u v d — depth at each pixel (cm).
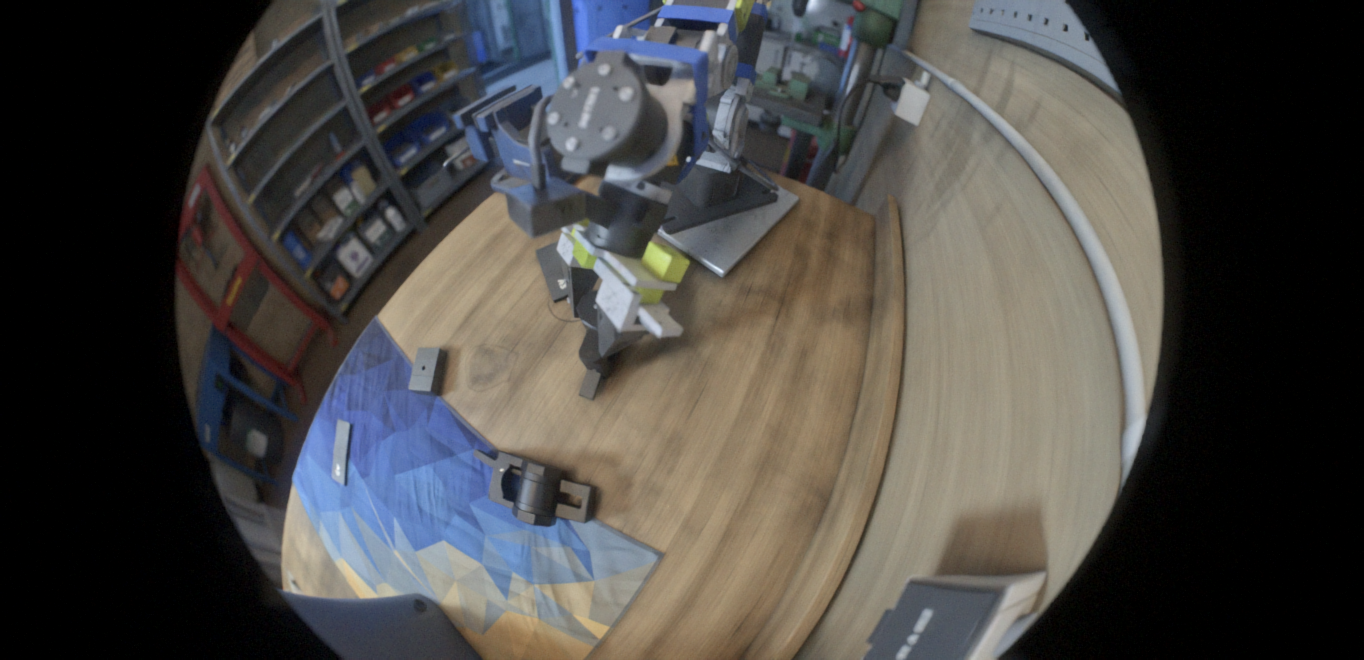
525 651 12.7
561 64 256.2
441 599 14.5
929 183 33.6
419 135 142.1
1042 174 8.6
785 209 47.3
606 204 22.0
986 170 18.7
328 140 90.4
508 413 29.5
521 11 370.7
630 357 34.0
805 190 52.8
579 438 28.6
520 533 22.0
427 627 9.0
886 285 35.5
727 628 16.7
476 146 48.9
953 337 20.5
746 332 36.0
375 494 20.2
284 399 75.0
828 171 82.4
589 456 27.6
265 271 59.1
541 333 35.3
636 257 25.5
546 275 39.3
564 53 245.7
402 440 25.4
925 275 29.8
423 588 14.6
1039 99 7.5
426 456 25.0
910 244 36.7
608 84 13.6
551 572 19.9
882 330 32.0
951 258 24.5
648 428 29.6
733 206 45.6
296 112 54.1
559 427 29.1
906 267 36.1
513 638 13.7
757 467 27.2
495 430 28.2
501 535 21.5
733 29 19.6
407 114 142.1
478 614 14.7
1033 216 11.3
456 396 29.9
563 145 15.1
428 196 163.6
